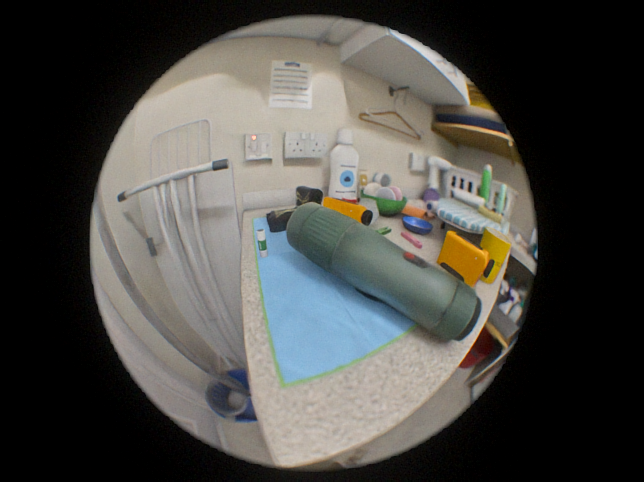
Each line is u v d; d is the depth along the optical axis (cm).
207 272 47.6
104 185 14.2
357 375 11.6
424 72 27.3
